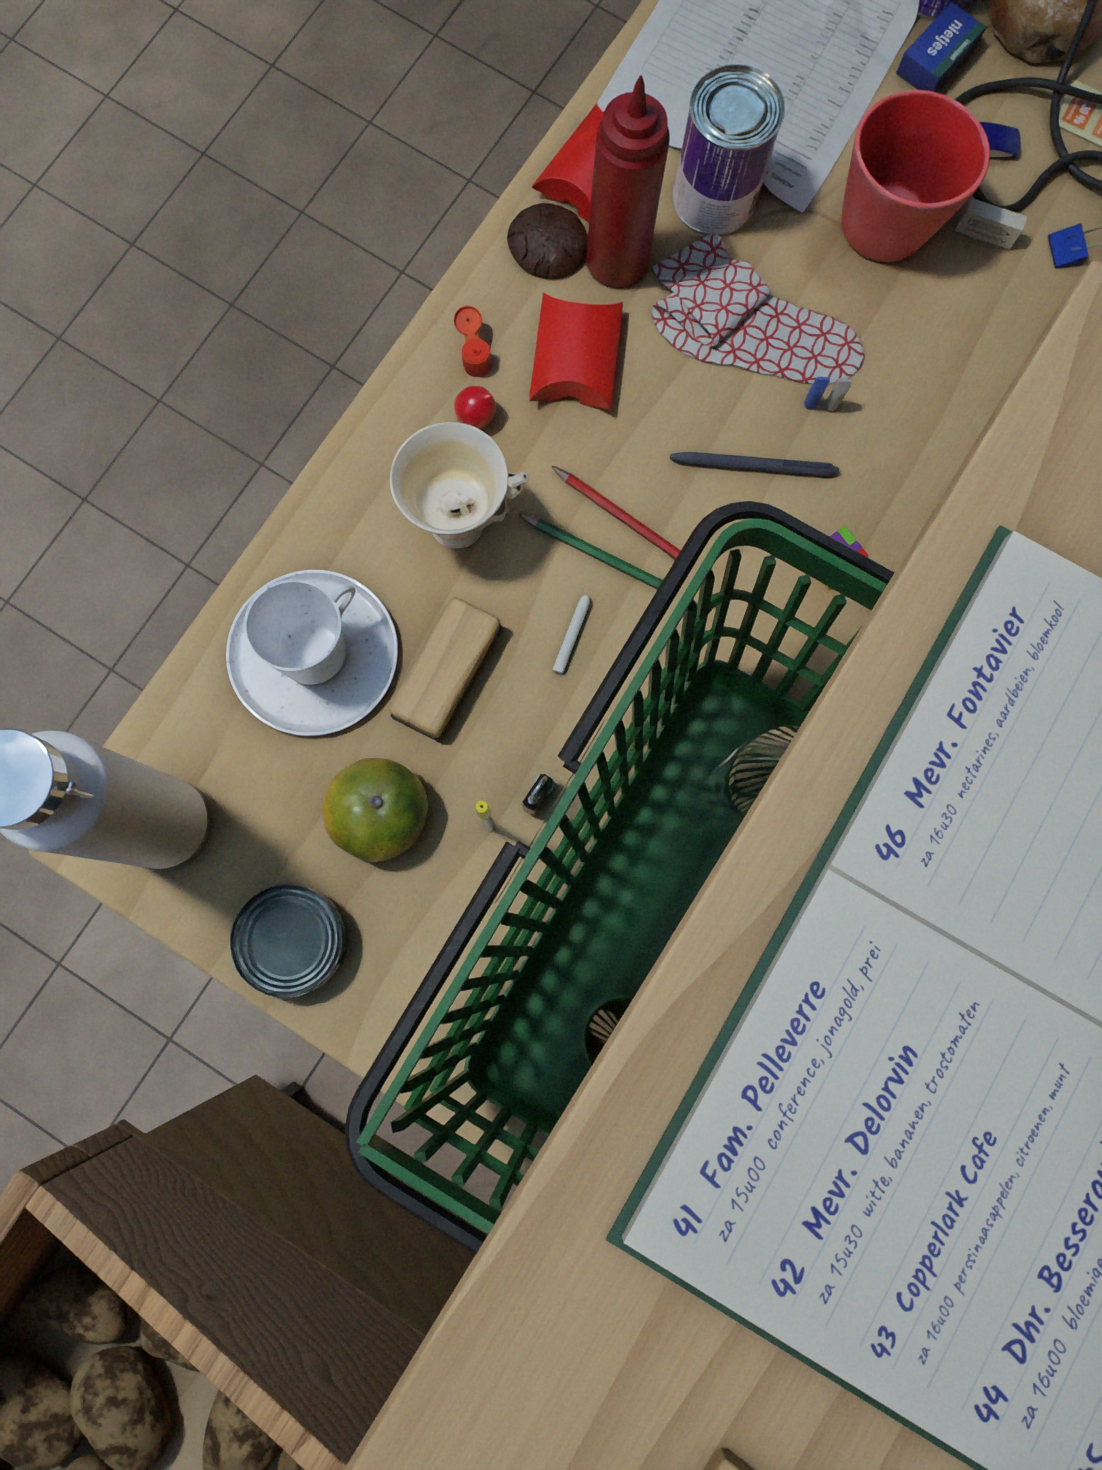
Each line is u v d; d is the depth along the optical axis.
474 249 0.953
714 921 0.393
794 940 0.382
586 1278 0.373
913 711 0.398
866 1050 0.376
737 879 0.396
